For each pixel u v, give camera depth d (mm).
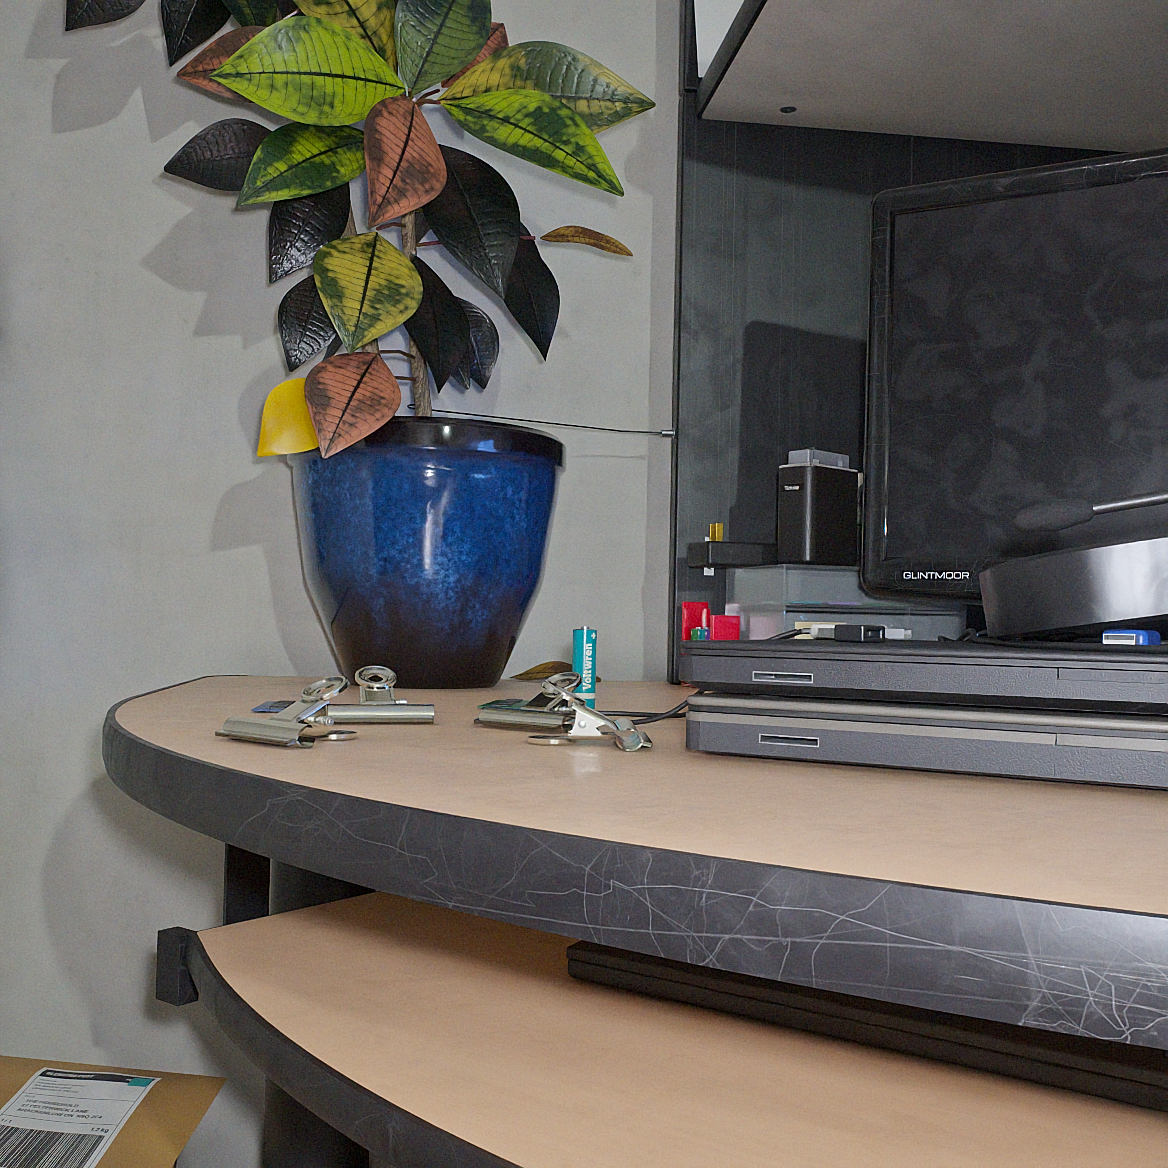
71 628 1132
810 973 283
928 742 472
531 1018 550
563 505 1198
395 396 926
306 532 991
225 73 897
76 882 1128
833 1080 483
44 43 1140
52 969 1123
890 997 274
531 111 928
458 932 698
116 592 1138
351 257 919
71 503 1134
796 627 990
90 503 1137
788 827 351
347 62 924
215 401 1154
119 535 1140
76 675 1132
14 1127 952
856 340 1156
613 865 315
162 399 1148
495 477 955
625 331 1210
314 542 980
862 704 490
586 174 906
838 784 448
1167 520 794
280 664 1157
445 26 972
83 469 1137
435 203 942
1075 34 964
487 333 1012
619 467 1206
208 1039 1141
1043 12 930
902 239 891
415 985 596
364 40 963
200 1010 1140
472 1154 410
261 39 898
